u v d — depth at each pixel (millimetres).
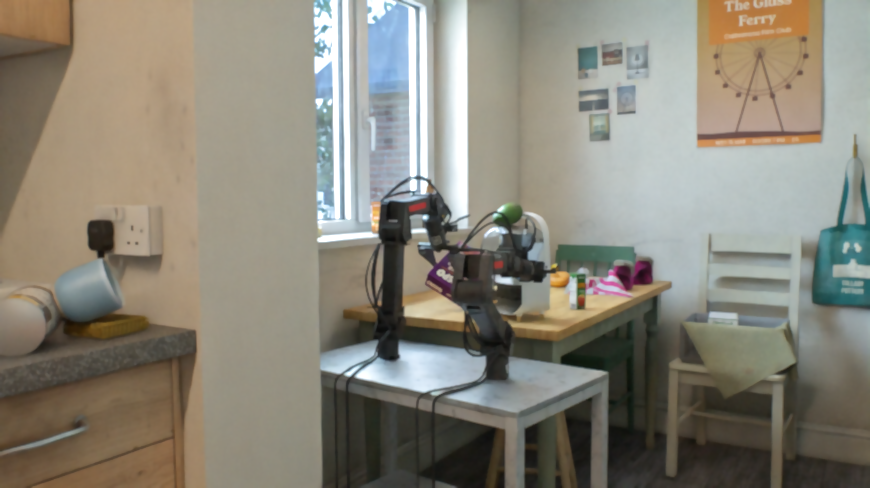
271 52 1338
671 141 3337
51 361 1006
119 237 1261
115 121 1303
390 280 2141
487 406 1656
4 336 1021
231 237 1269
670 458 2904
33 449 1028
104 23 1304
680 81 3300
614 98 3462
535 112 3675
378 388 1874
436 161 3351
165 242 1251
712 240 3207
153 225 1235
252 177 1307
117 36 1287
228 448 1276
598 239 3543
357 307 2533
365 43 2852
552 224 3663
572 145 3584
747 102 3154
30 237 1467
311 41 1430
